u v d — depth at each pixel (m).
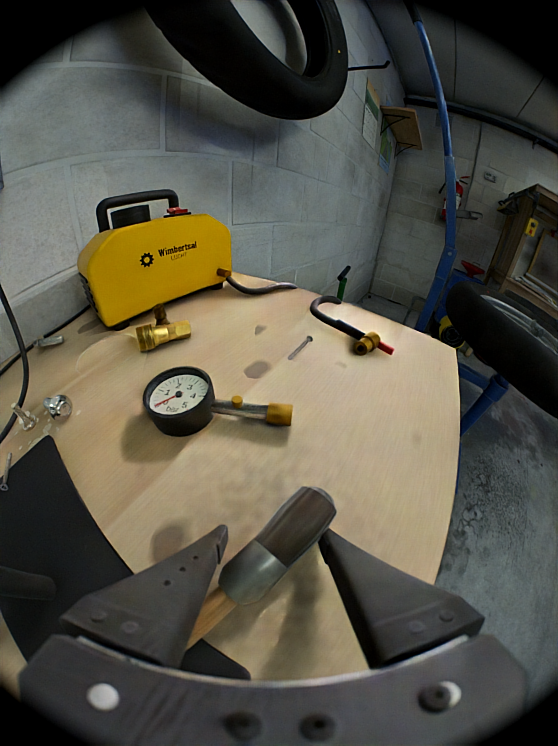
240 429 0.168
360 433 0.171
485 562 0.541
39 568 0.064
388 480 0.142
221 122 0.296
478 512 0.712
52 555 0.074
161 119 0.208
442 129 0.263
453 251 0.470
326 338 0.268
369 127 0.735
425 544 0.107
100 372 0.201
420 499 0.131
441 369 0.244
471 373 0.638
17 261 0.171
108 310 0.228
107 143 0.175
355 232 1.317
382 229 1.914
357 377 0.220
